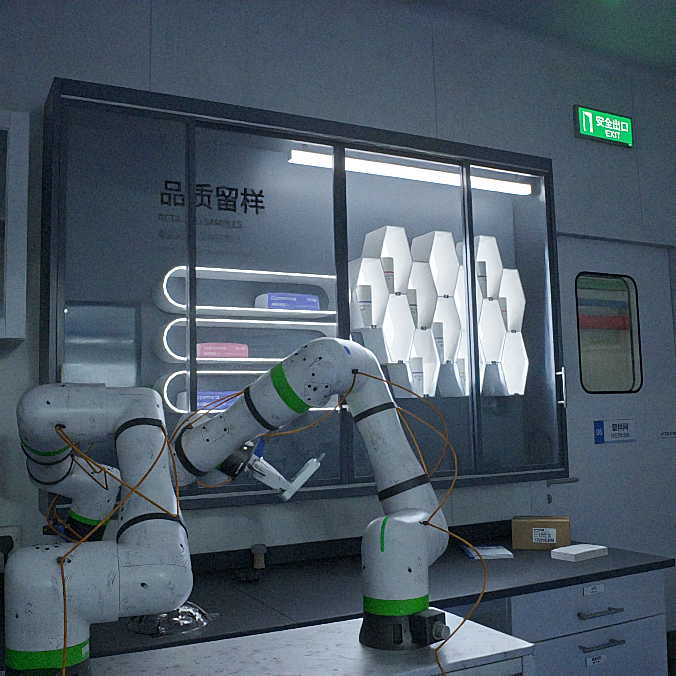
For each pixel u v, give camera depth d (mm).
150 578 1279
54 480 1856
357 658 1442
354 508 2737
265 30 2759
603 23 3213
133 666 1418
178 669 1398
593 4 3056
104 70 2475
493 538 2956
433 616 1480
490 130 3196
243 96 2694
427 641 1464
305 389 1632
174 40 2596
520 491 3084
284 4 2805
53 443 1562
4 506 2216
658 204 3633
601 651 2318
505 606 2193
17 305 2005
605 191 3474
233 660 1446
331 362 1611
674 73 3711
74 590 1230
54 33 2411
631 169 3570
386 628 1499
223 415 1728
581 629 2289
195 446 1734
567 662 2253
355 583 2243
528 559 2519
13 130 2040
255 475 1862
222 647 1530
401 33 3035
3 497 2217
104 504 1930
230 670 1388
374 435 1759
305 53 2825
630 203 3543
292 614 1908
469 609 2135
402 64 3022
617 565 2368
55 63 2405
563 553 2490
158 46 2567
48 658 1206
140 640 1704
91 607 1242
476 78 3190
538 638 2211
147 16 2559
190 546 2455
